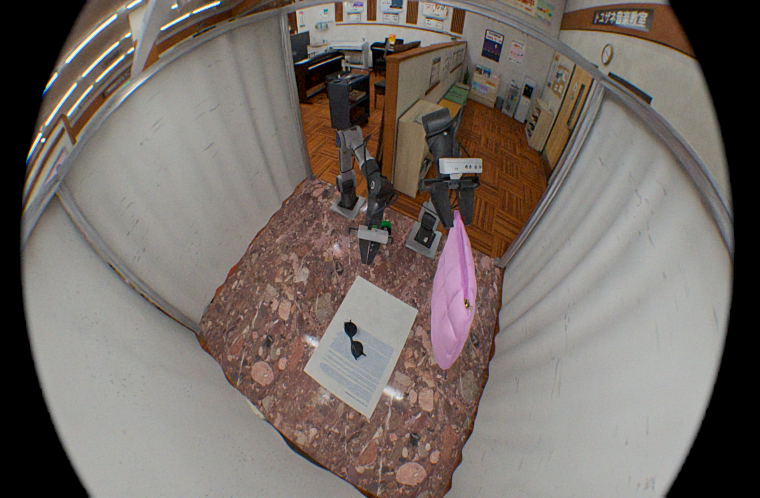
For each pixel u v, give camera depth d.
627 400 0.094
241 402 0.549
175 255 0.558
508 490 0.239
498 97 4.378
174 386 0.282
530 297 0.593
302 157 1.119
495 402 0.518
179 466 0.122
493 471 0.333
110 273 0.247
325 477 0.439
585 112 0.334
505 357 0.594
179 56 0.290
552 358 0.354
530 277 0.637
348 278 0.893
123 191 0.281
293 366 0.689
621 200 0.223
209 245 0.728
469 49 3.962
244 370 0.654
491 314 0.808
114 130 0.184
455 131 0.347
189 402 0.300
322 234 1.012
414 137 1.891
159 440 0.122
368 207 0.643
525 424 0.332
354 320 0.798
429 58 1.970
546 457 0.203
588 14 0.904
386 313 0.816
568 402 0.234
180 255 0.586
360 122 3.158
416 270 0.921
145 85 0.233
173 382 0.288
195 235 0.639
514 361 0.534
